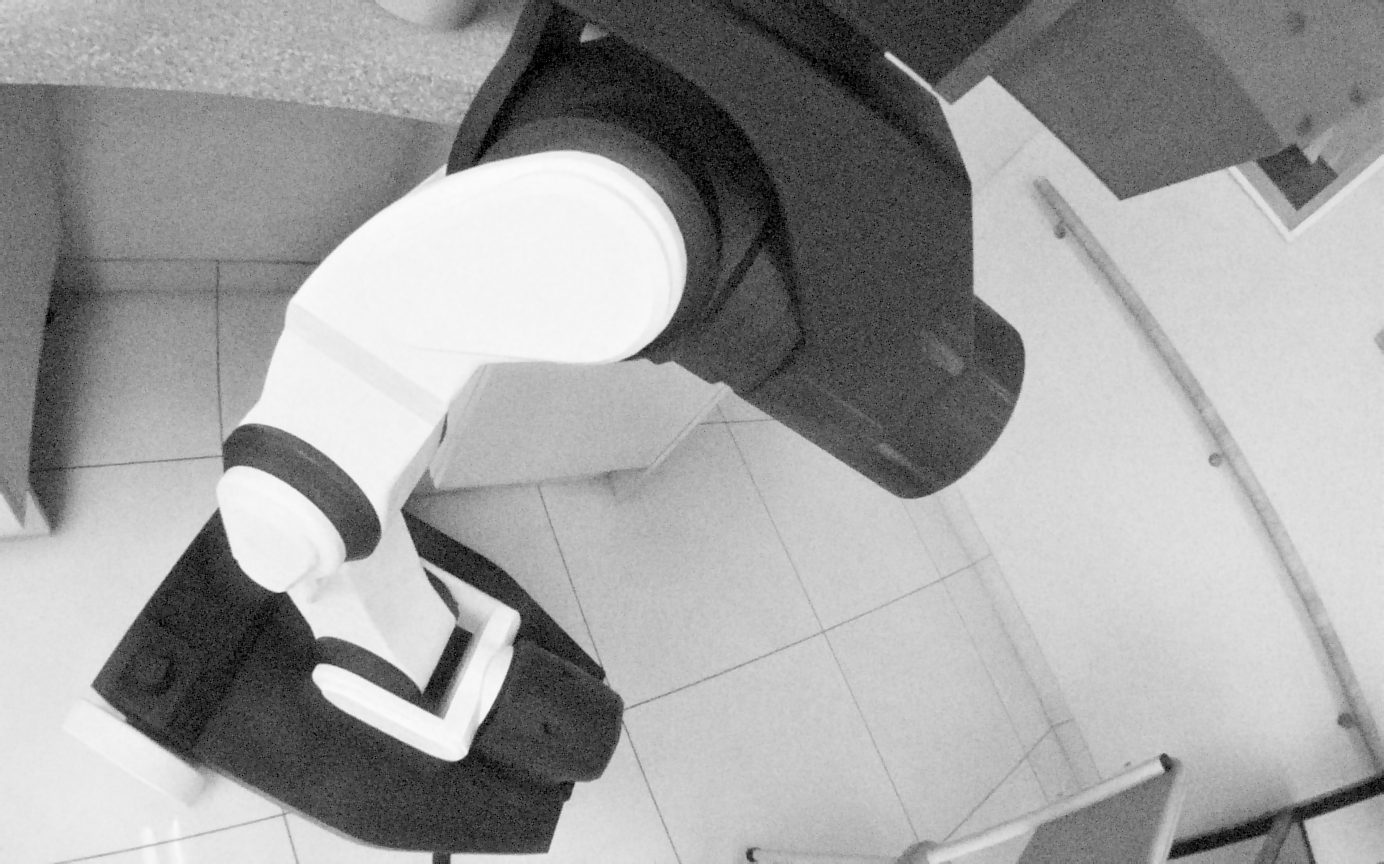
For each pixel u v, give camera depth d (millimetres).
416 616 702
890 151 201
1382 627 1132
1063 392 1812
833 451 324
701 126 243
